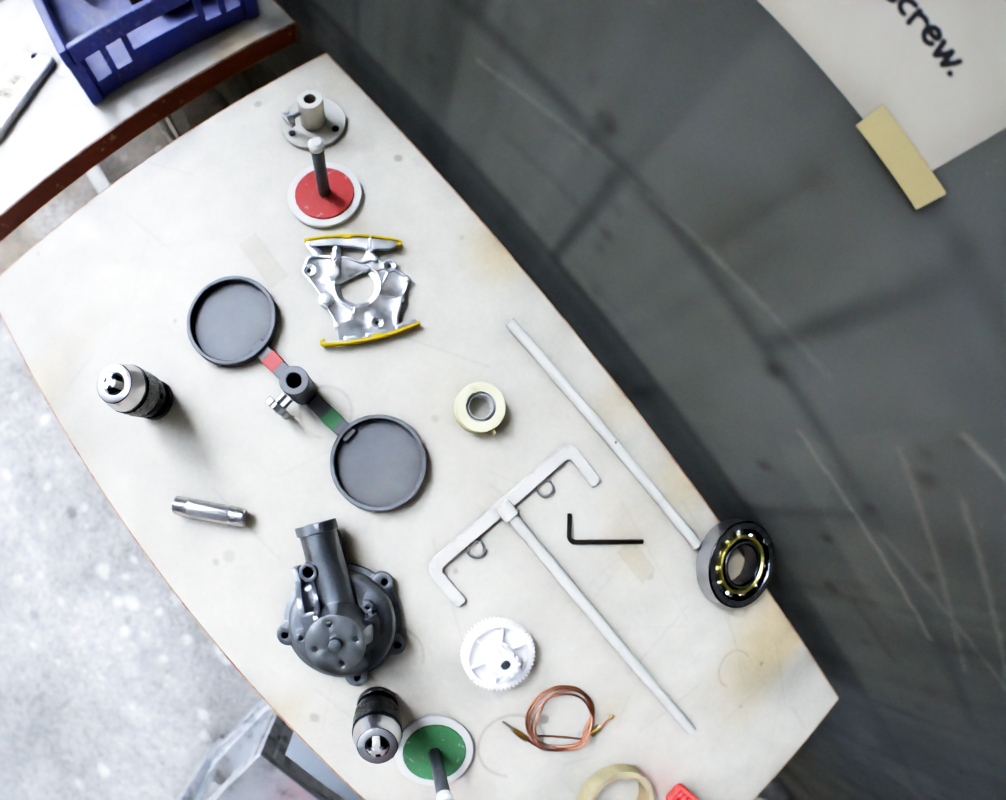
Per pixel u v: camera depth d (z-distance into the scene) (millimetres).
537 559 586
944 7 153
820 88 239
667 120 347
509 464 594
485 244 623
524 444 600
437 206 619
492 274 619
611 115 387
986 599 341
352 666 441
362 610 516
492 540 580
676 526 611
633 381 656
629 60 333
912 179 226
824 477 456
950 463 315
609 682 581
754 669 616
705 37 274
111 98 562
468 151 597
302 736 515
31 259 521
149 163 562
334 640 437
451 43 471
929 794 605
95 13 565
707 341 485
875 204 258
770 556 608
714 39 270
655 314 527
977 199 201
